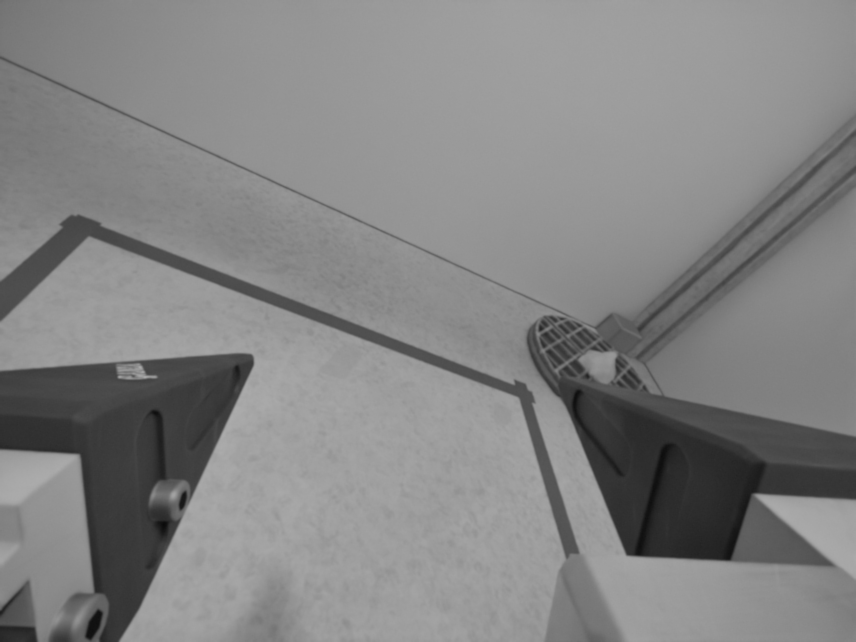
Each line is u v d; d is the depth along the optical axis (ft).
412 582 0.857
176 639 0.633
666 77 1.506
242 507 0.802
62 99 1.393
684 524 0.205
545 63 1.464
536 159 1.661
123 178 1.272
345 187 1.697
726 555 0.181
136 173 1.315
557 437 1.411
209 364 0.281
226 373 0.293
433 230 1.826
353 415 1.073
